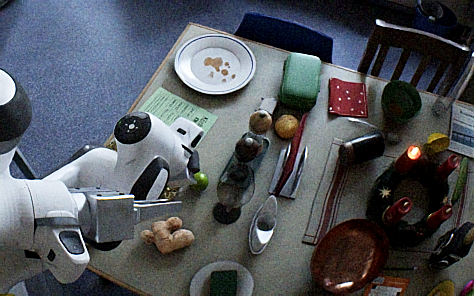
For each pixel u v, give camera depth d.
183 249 0.751
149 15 2.559
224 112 1.060
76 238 0.334
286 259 0.680
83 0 2.752
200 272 0.682
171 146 0.655
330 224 0.724
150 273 0.707
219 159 0.941
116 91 2.084
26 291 0.686
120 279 0.699
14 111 0.351
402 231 0.595
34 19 2.635
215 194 0.861
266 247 0.719
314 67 1.064
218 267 0.688
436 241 0.548
